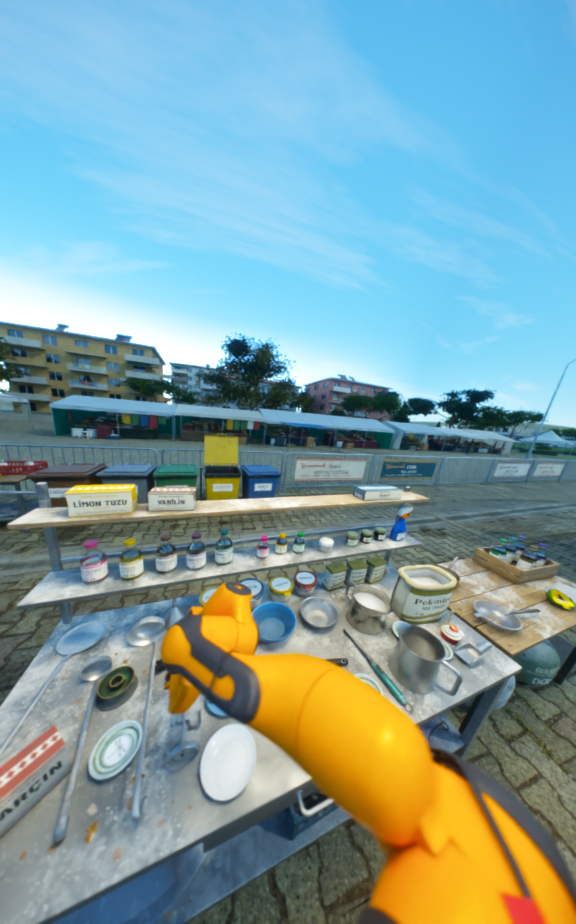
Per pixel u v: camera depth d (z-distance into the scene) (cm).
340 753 21.8
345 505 94.0
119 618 86.2
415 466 578.7
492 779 22.9
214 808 45.7
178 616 85.5
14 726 55.2
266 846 66.5
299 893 68.6
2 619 148.8
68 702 60.4
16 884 37.0
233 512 78.1
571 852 79.1
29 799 43.2
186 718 59.0
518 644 89.4
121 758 50.9
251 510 80.2
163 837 42.1
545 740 108.3
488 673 76.0
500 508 472.7
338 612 96.6
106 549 232.6
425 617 92.0
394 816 18.5
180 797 46.7
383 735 21.9
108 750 51.9
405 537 119.0
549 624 100.5
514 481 803.6
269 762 52.4
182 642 38.7
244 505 83.4
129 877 38.5
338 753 21.9
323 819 71.8
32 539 240.3
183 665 36.2
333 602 101.9
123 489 67.8
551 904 16.5
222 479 310.8
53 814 43.6
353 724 23.1
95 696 61.5
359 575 111.6
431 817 19.1
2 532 249.5
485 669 77.2
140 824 43.3
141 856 40.1
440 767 23.1
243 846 66.3
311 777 22.9
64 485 250.6
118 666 69.9
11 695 61.0
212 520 316.9
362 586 97.9
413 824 18.6
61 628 80.6
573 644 161.7
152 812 44.7
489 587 122.6
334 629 88.3
